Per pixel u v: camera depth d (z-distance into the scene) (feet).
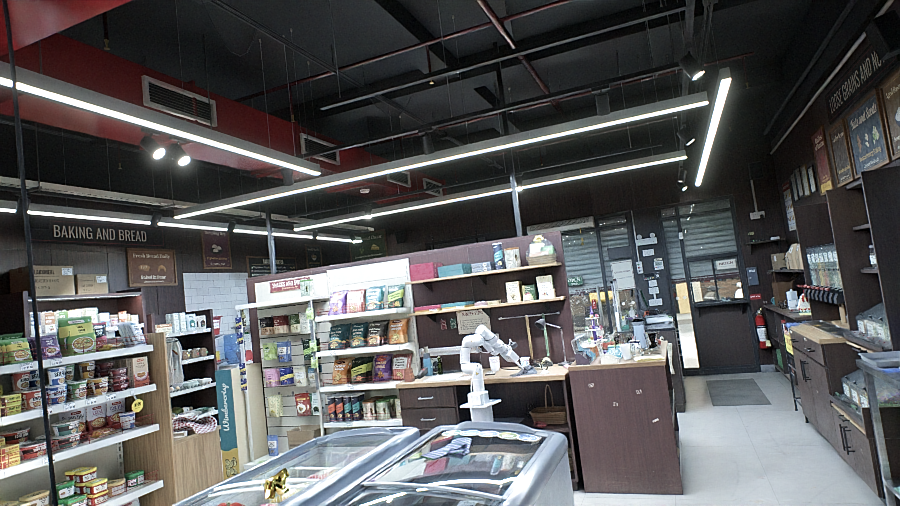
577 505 12.541
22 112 11.187
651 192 26.779
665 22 14.908
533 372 14.130
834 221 13.112
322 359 18.118
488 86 19.849
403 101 18.296
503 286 15.992
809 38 16.930
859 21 12.927
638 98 22.627
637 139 27.097
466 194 20.619
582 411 13.292
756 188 25.110
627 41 15.666
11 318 16.598
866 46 12.745
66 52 10.726
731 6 14.320
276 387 18.769
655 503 12.152
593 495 13.011
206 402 22.586
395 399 16.188
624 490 12.880
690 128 26.218
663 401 12.627
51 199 18.882
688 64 9.806
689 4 8.334
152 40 14.000
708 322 25.857
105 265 20.343
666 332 19.806
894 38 10.212
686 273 26.221
